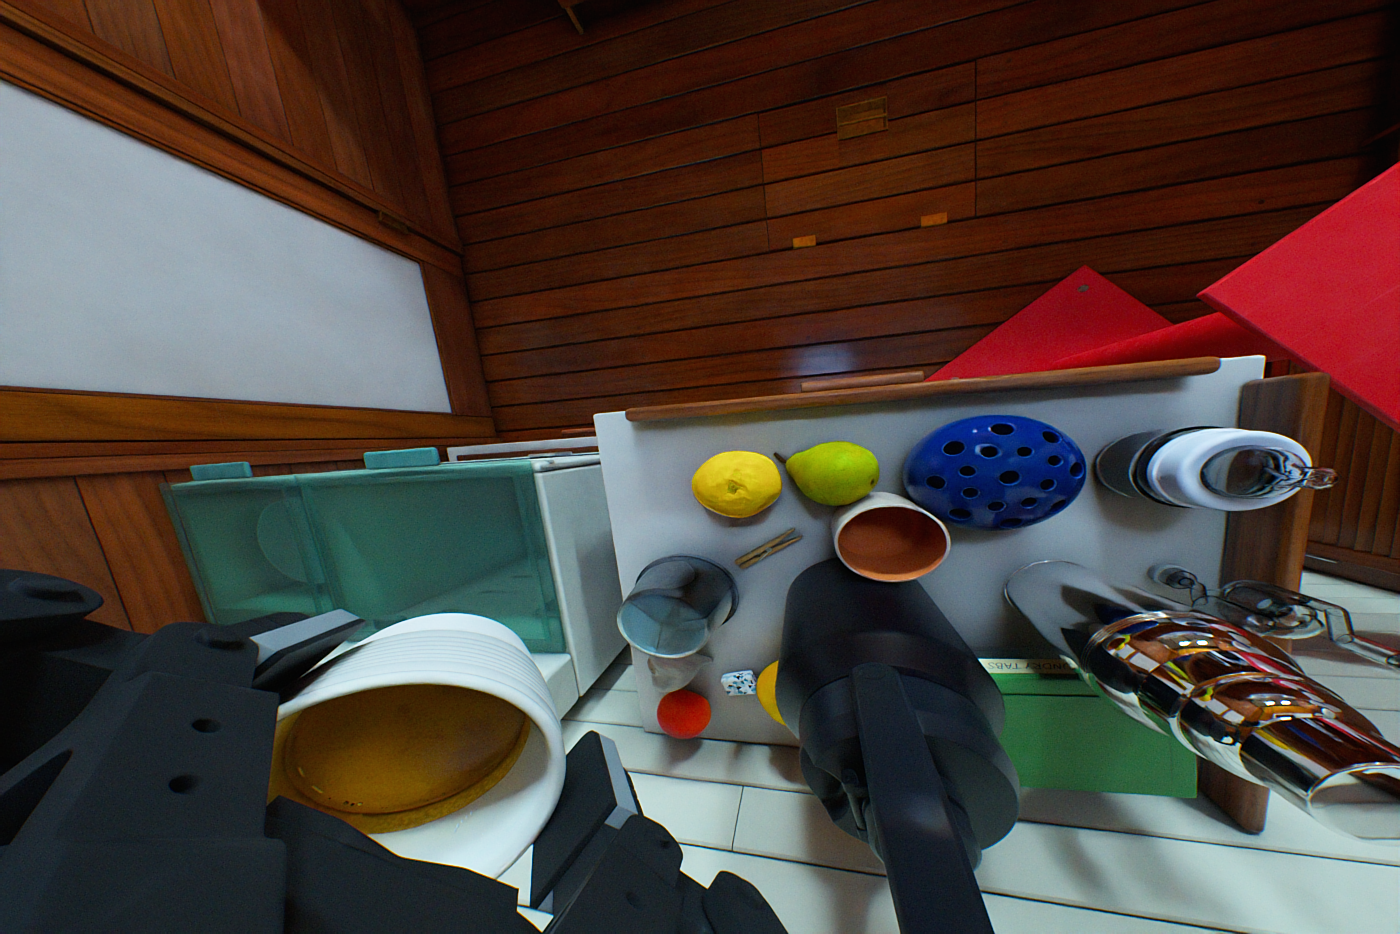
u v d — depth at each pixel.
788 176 1.114
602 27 1.139
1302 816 0.354
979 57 0.983
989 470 0.304
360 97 1.064
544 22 1.172
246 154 0.834
